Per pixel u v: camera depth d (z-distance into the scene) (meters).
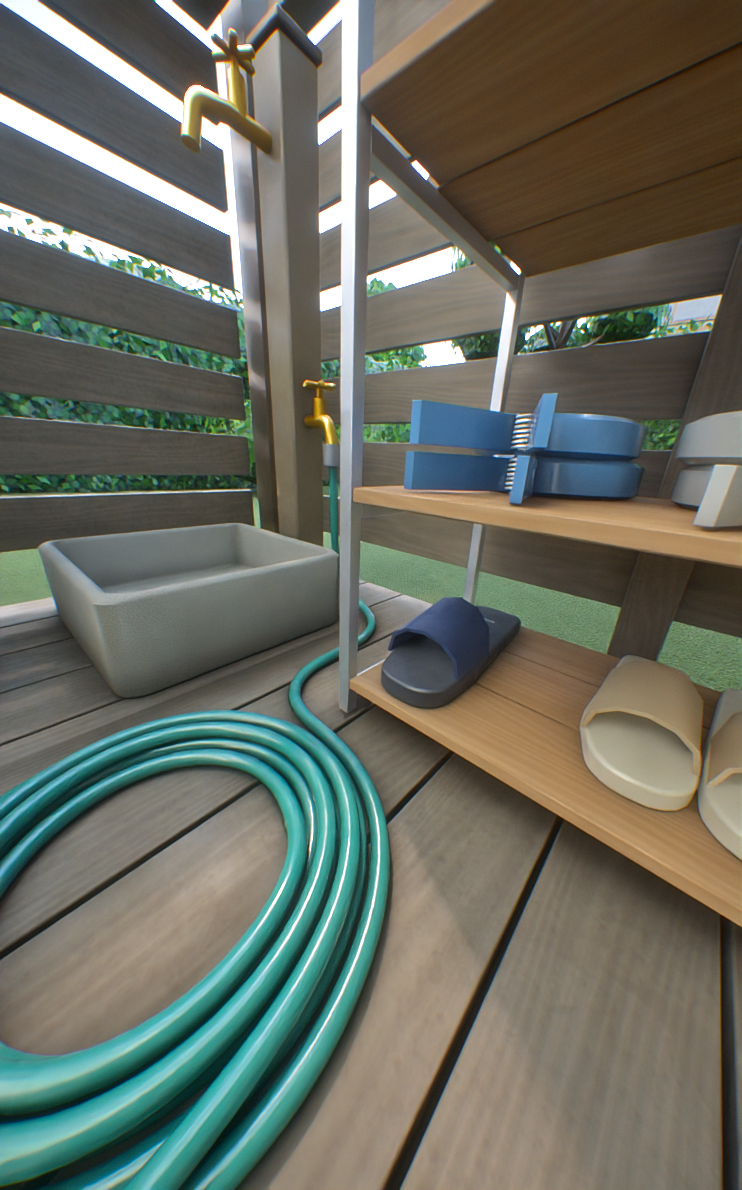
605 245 0.406
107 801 0.333
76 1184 0.153
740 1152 0.179
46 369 0.640
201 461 0.873
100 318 0.673
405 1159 0.192
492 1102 0.188
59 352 0.646
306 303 0.640
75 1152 0.153
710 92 0.238
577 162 0.298
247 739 0.387
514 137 0.279
